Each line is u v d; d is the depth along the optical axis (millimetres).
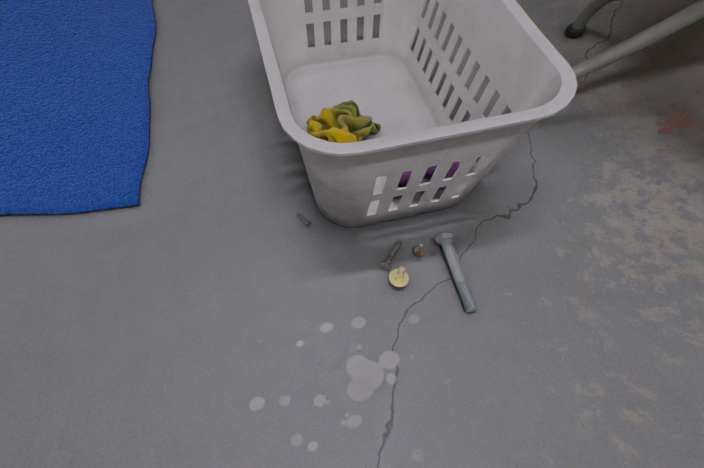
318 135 767
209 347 592
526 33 582
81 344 593
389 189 596
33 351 589
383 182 762
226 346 593
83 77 893
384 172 544
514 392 567
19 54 912
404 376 575
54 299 629
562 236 707
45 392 561
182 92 891
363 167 517
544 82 559
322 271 661
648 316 633
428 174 732
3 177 741
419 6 850
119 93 867
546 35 1019
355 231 705
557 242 701
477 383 572
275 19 829
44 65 902
